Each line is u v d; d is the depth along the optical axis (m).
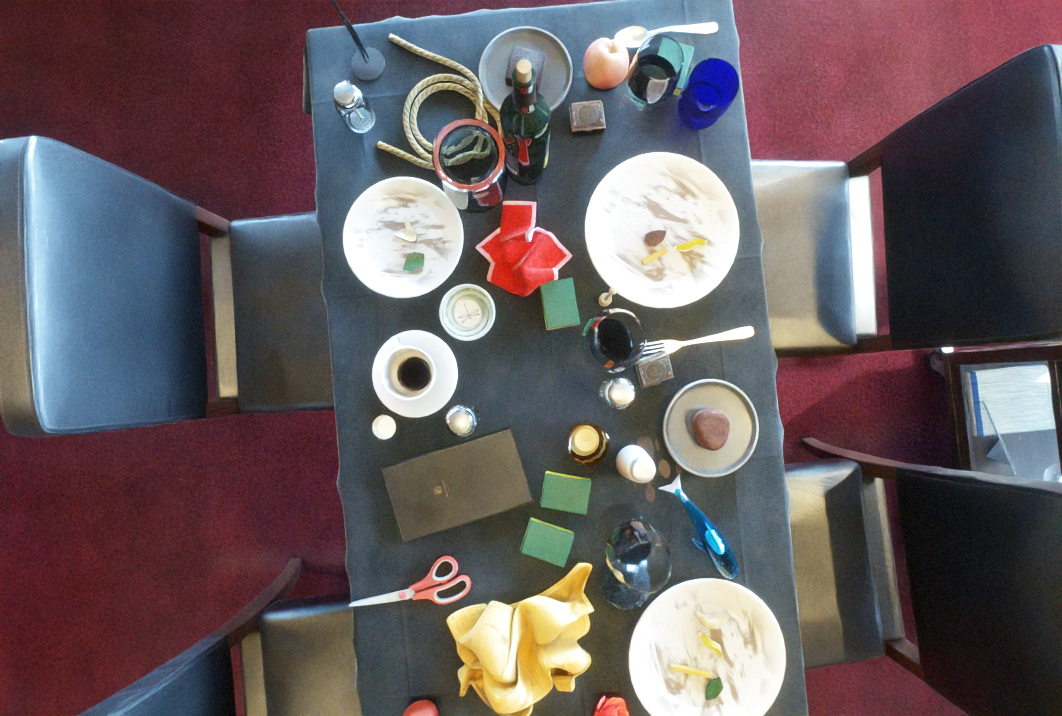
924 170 1.066
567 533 0.966
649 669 0.967
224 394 1.279
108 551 1.731
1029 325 0.880
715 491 0.992
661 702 0.963
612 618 0.984
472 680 0.946
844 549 1.256
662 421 0.996
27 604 1.725
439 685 0.980
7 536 1.732
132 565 1.730
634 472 0.883
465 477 0.978
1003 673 0.953
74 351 0.872
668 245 0.996
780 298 1.275
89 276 0.905
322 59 1.018
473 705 0.979
